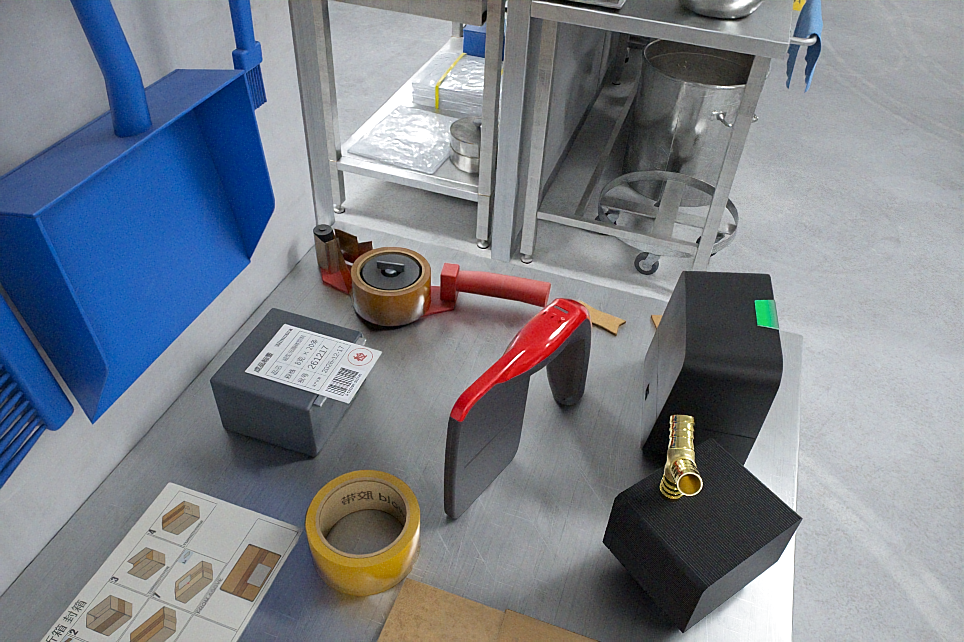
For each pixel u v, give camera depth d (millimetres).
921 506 1717
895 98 3366
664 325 816
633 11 1763
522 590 662
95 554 669
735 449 737
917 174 2861
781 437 808
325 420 755
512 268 1007
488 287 919
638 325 933
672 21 1726
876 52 3765
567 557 688
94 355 529
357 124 2952
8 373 498
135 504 709
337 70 3314
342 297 946
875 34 3953
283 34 831
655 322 932
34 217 452
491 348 890
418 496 730
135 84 509
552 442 788
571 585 668
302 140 930
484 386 626
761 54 1694
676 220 2328
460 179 2304
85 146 524
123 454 750
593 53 2840
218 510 707
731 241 2260
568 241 2429
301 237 991
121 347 610
